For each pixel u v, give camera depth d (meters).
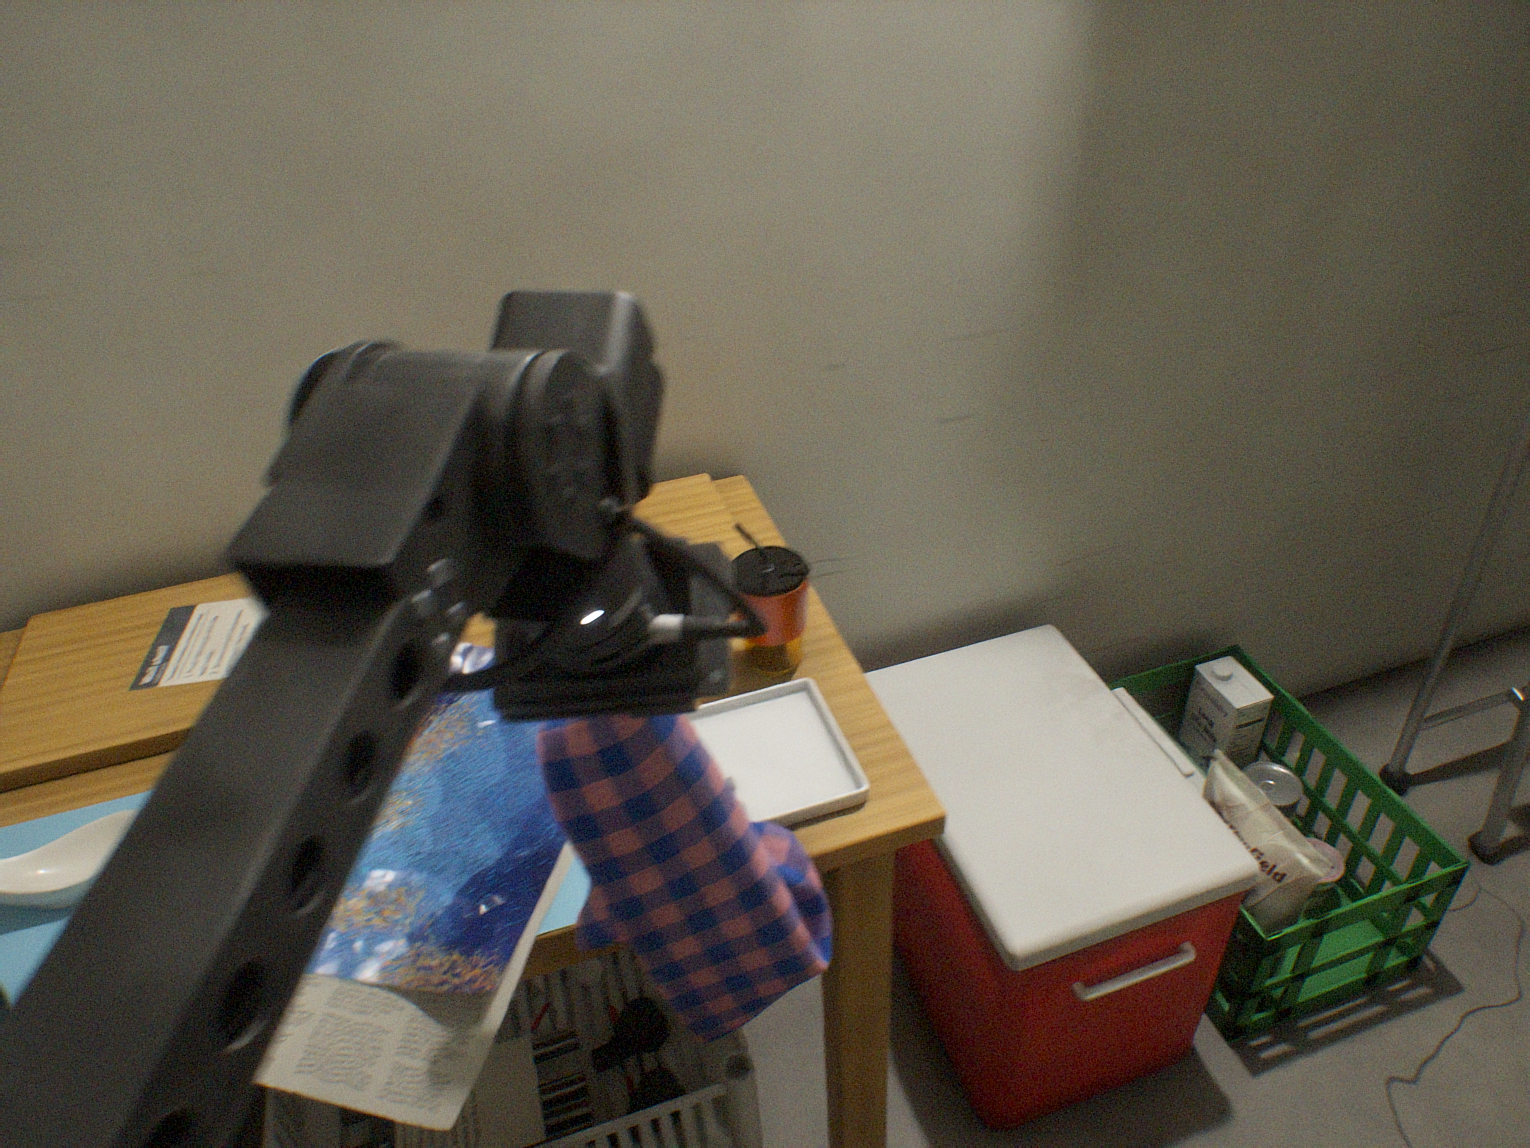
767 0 0.846
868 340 1.048
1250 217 1.118
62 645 0.860
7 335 0.798
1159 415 1.229
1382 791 1.245
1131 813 1.053
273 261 0.831
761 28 0.856
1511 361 1.383
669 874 0.592
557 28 0.808
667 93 0.860
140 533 0.913
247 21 0.741
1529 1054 1.177
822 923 0.686
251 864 0.202
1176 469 1.286
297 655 0.240
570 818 0.564
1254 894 1.145
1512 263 1.285
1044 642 1.270
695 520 0.971
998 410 1.148
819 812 0.703
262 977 0.207
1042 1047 1.047
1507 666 1.686
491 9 0.786
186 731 0.776
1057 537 1.282
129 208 0.779
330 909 0.227
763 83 0.880
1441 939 1.297
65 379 0.827
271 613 0.251
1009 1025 1.013
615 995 1.058
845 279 1.003
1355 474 1.403
